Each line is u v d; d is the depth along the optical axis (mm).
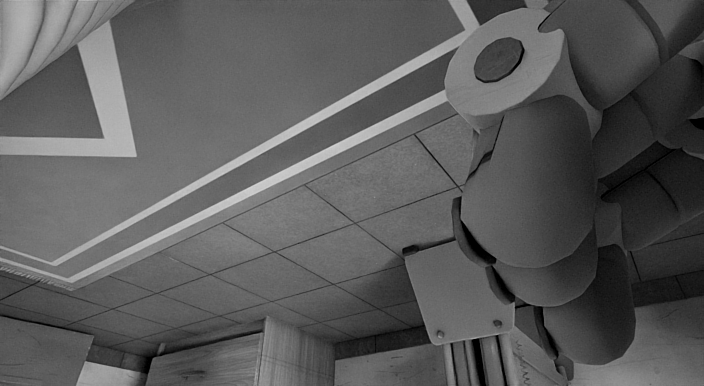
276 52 697
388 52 696
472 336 1028
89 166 945
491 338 1013
